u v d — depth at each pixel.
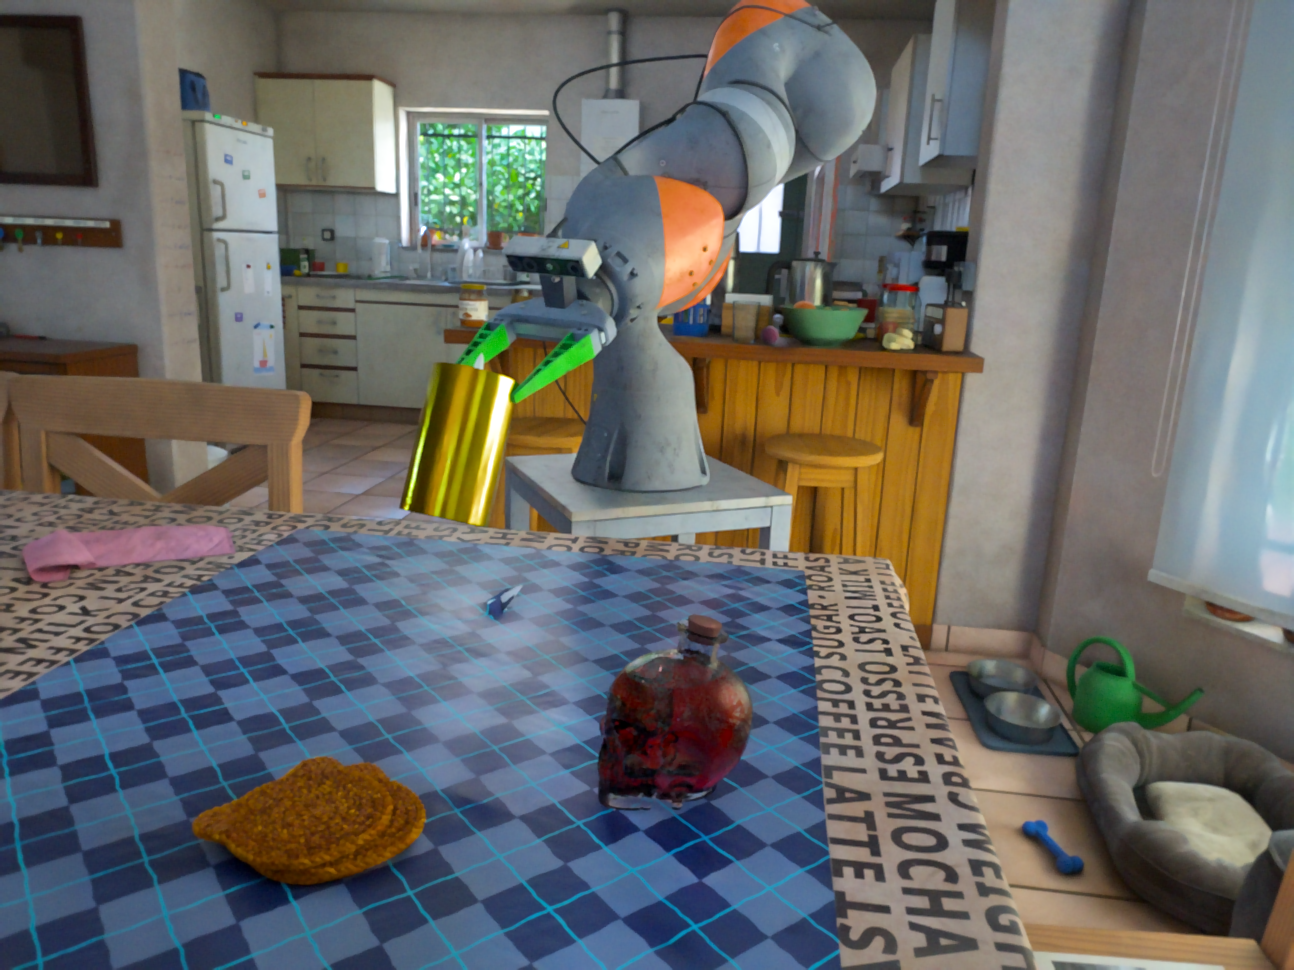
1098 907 1.732
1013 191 2.528
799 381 2.722
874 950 0.519
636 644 0.908
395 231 6.294
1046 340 2.607
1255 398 2.080
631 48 5.835
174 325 2.979
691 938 0.521
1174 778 2.090
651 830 0.617
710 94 1.066
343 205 6.297
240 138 4.630
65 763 0.665
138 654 0.841
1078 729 2.402
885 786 0.681
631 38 5.821
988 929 0.536
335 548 1.151
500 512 2.595
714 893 0.559
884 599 1.053
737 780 0.680
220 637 0.884
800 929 0.532
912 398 2.684
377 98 5.837
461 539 1.208
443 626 0.931
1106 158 2.480
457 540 1.204
